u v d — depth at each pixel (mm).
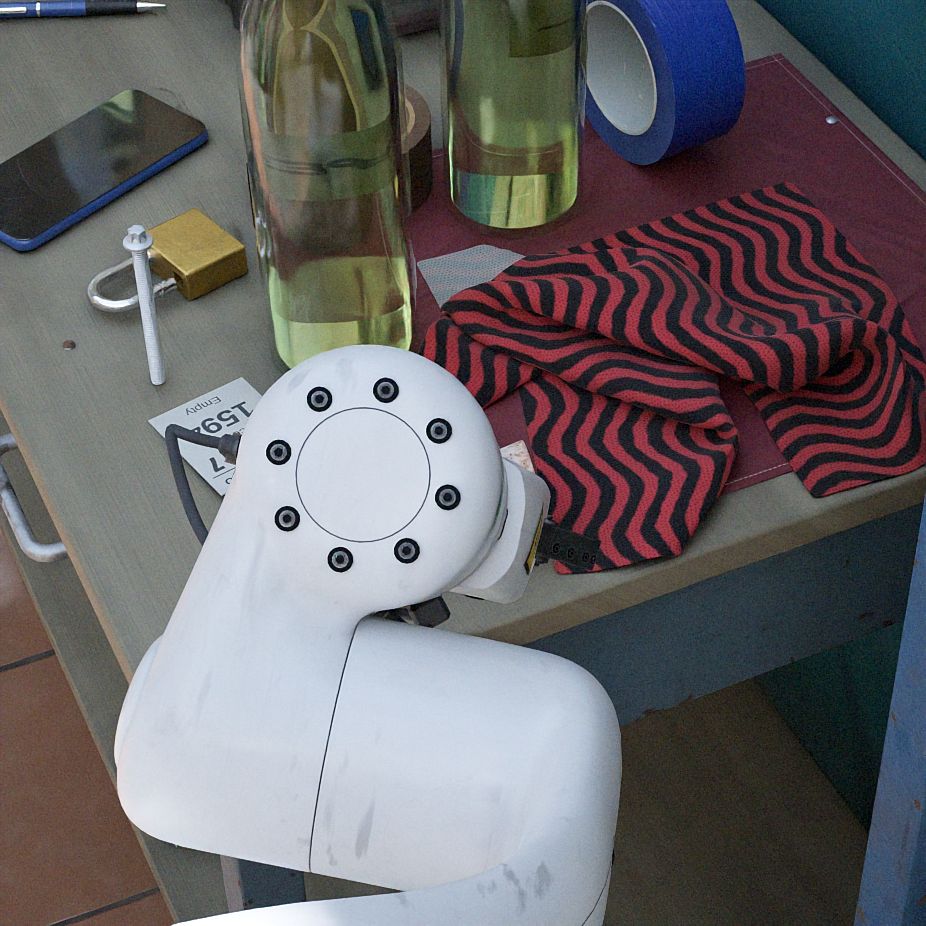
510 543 761
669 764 1720
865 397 1178
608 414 1181
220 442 784
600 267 1244
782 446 1161
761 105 1390
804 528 1132
